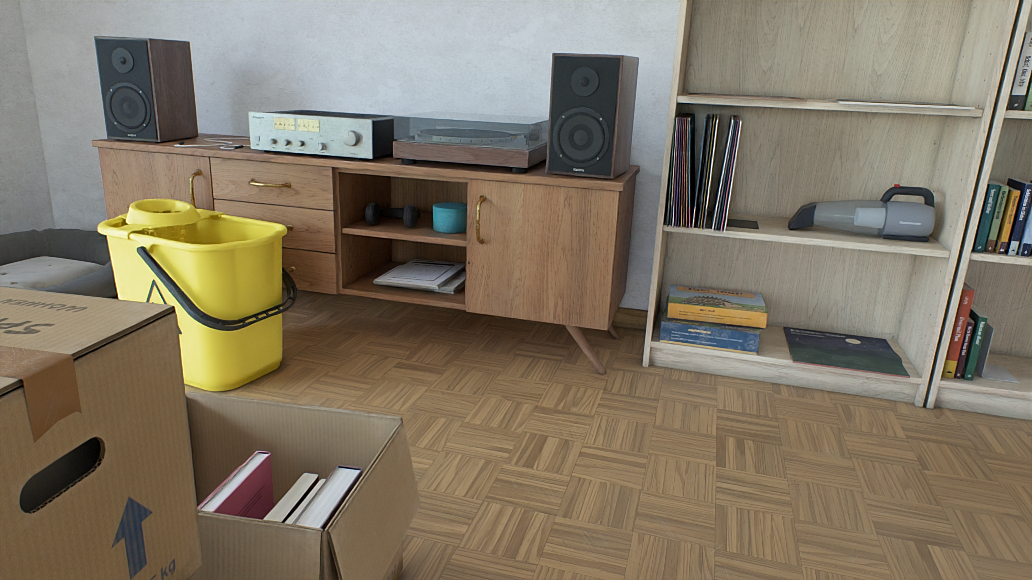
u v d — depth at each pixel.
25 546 0.551
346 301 2.747
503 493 1.546
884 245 1.962
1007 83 1.777
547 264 2.078
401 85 2.579
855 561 1.376
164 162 2.355
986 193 1.882
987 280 2.190
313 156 2.228
